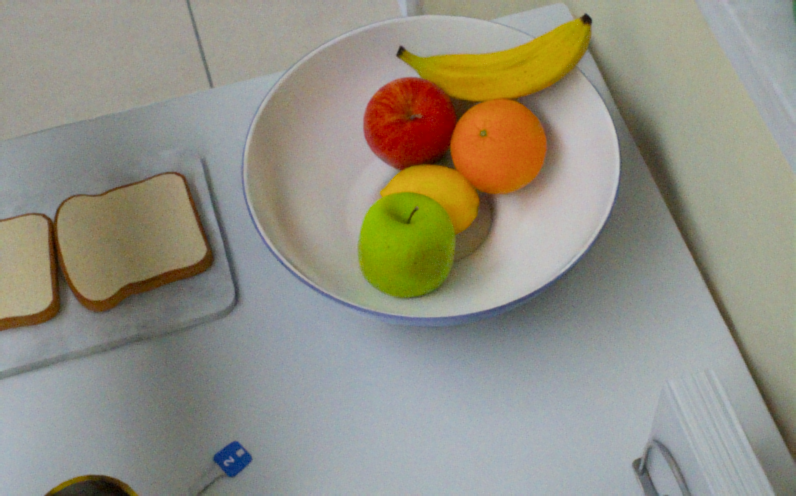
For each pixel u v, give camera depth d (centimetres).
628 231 109.4
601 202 101.9
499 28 109.7
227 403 101.6
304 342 104.3
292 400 101.5
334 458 98.8
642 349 103.2
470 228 109.0
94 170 112.9
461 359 103.1
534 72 105.1
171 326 104.5
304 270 101.0
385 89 106.5
